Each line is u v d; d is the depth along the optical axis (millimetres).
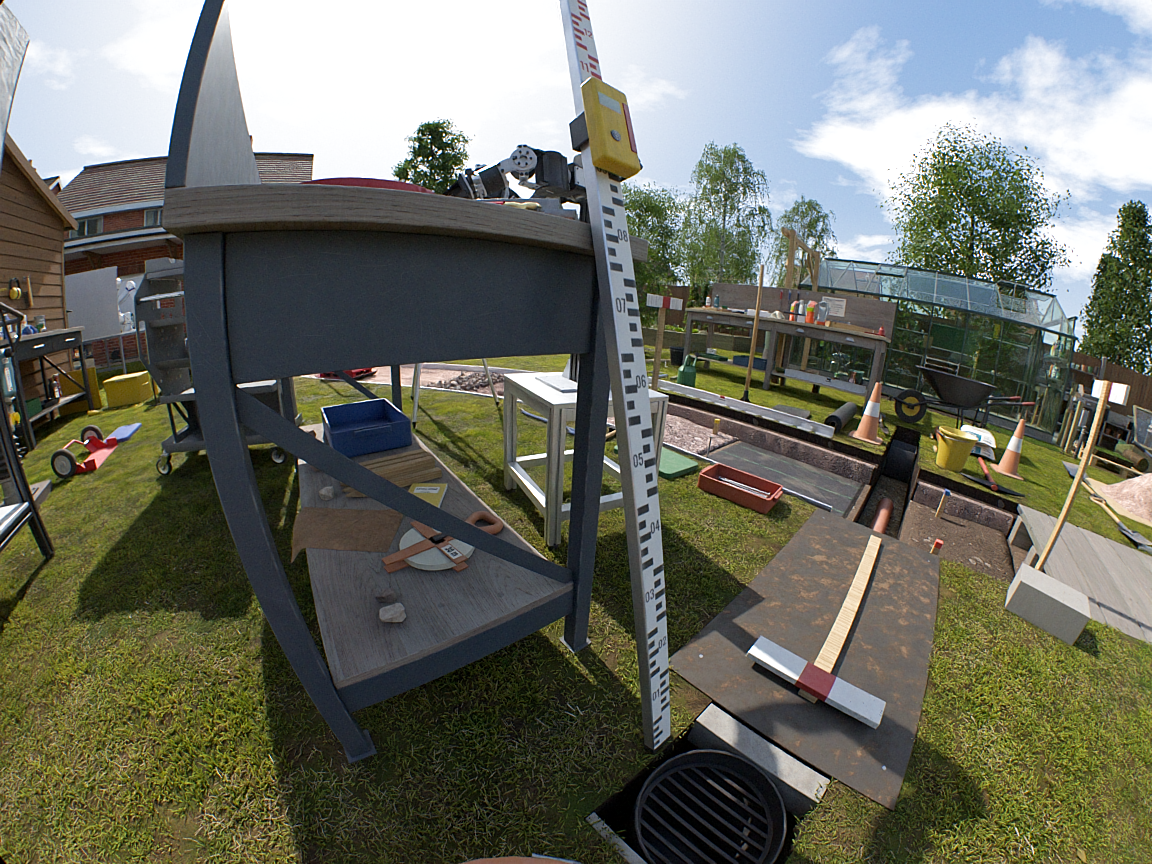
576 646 782
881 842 301
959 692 540
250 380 290
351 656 473
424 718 567
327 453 370
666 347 8143
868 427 2520
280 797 331
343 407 1443
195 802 248
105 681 323
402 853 320
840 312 3933
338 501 904
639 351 488
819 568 1075
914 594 903
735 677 703
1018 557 1273
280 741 423
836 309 3963
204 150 196
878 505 2271
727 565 1107
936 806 321
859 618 842
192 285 219
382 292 360
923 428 3153
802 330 3793
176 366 1147
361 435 1171
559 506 1107
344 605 572
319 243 300
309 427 1420
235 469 288
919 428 3123
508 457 1427
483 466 1692
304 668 375
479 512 904
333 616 541
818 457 2496
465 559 723
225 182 293
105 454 1198
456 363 4420
